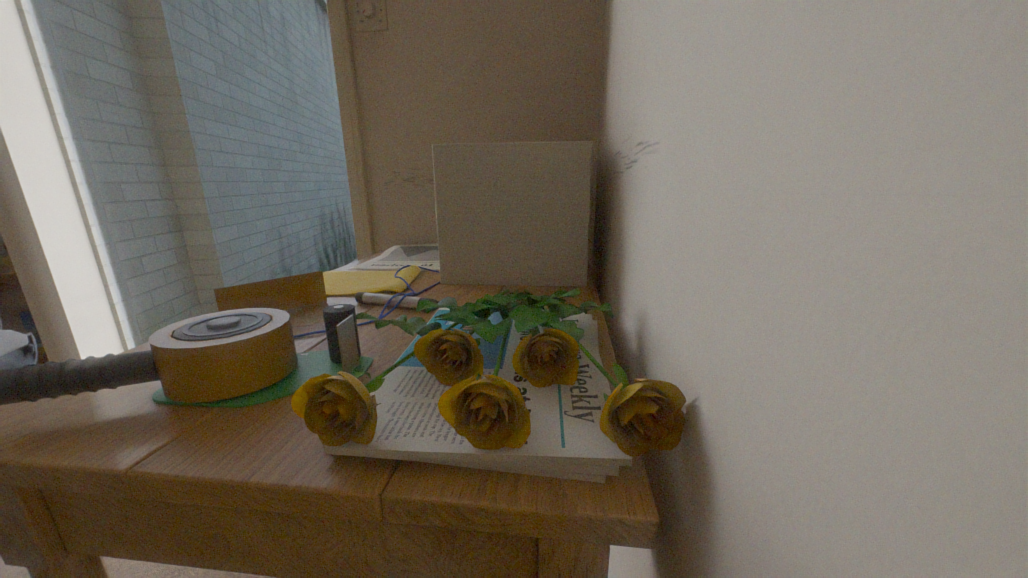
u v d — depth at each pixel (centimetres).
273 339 35.6
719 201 20.2
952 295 8.0
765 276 15.4
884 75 9.8
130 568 98.4
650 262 36.0
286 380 37.2
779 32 14.8
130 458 27.3
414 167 109.7
